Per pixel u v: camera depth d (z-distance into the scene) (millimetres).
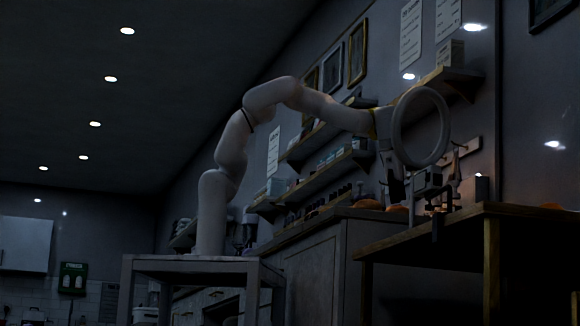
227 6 5222
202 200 3009
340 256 2702
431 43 3511
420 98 3288
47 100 7096
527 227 1993
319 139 4569
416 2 3698
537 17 2801
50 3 5309
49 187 10088
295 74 5434
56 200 10080
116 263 10128
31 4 5337
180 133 7796
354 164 4098
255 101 2983
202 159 8071
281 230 4829
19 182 9984
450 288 2783
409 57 3699
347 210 2734
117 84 6642
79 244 10053
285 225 4962
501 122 2952
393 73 3854
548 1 2750
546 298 2580
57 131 7934
